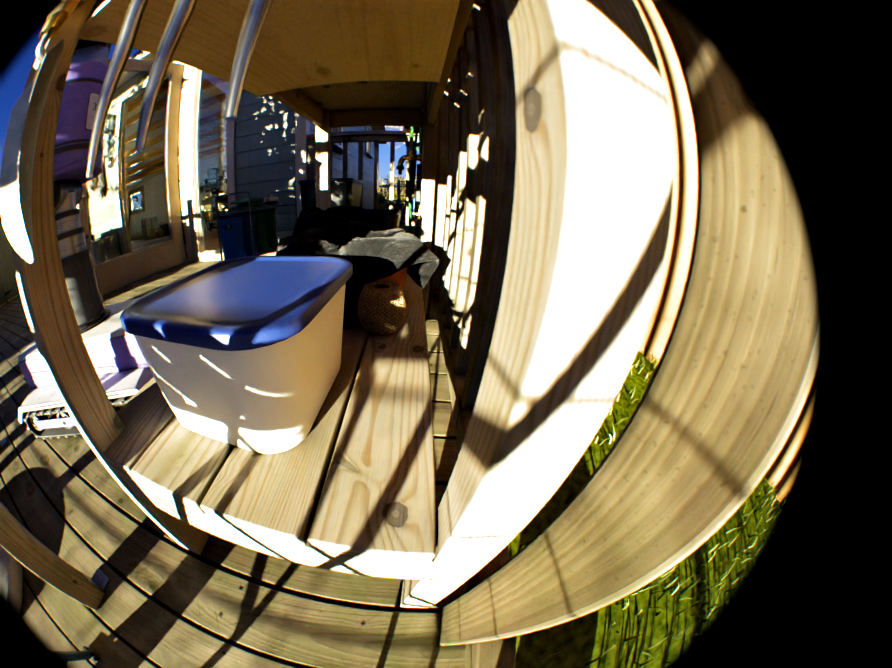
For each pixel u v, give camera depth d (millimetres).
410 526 170
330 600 298
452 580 179
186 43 165
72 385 158
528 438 88
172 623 181
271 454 227
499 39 208
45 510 226
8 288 2027
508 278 100
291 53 271
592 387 75
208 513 172
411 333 438
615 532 65
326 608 270
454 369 604
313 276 261
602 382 74
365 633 235
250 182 1970
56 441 411
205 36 166
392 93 632
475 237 463
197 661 134
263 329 158
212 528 193
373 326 421
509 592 129
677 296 733
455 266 702
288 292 220
